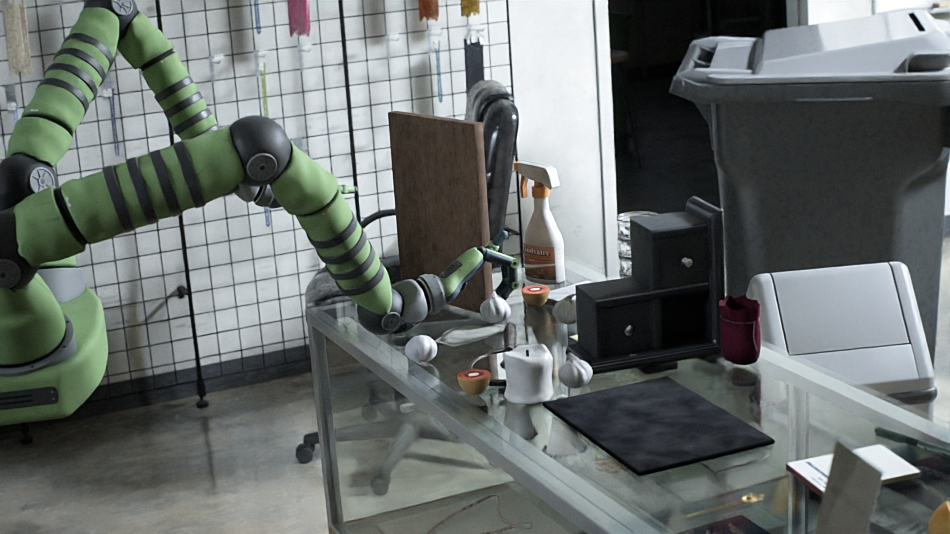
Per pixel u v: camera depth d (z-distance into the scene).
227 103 4.973
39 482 4.471
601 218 5.677
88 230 2.114
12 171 2.537
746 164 4.375
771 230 4.423
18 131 2.586
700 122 9.369
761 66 4.281
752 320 2.284
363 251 2.306
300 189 2.197
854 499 1.587
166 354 5.070
